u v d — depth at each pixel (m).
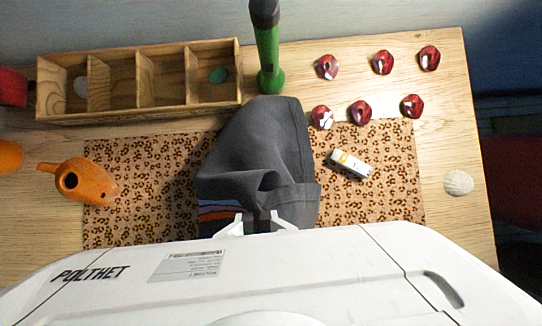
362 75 0.293
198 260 0.084
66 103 0.300
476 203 0.273
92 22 0.244
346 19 0.269
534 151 0.334
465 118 0.283
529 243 0.500
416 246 0.087
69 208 0.293
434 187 0.277
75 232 0.290
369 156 0.281
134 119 0.290
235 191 0.159
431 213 0.274
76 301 0.067
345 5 0.245
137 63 0.267
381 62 0.294
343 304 0.063
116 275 0.077
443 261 0.077
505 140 0.383
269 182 0.188
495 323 0.053
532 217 0.350
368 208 0.275
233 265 0.080
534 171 0.336
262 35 0.172
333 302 0.064
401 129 0.282
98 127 0.302
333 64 0.290
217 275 0.075
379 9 0.255
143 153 0.293
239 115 0.251
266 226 0.138
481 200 0.273
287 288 0.069
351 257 0.082
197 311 0.063
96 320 0.062
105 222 0.287
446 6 0.258
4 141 0.288
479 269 0.072
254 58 0.302
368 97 0.291
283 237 0.098
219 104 0.254
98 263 0.085
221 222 0.229
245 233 0.137
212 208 0.236
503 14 0.280
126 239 0.284
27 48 0.283
